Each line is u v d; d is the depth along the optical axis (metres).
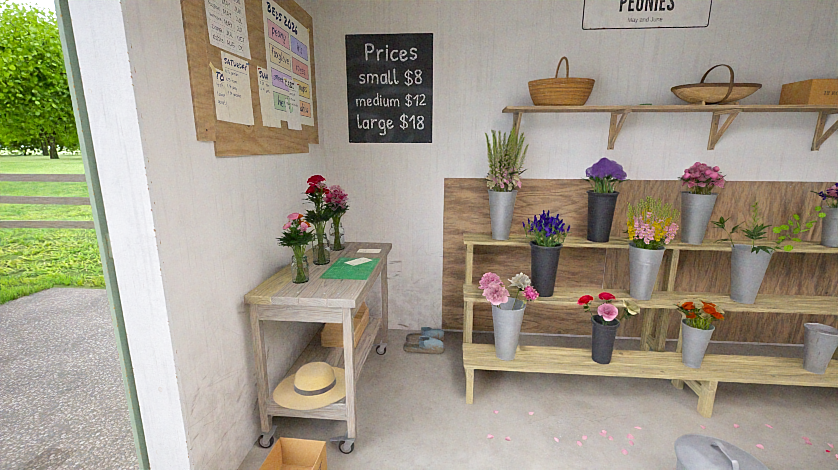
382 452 1.855
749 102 2.545
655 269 2.258
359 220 2.945
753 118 2.564
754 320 2.849
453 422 2.060
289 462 1.774
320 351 2.237
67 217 7.770
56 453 1.840
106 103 1.152
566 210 2.791
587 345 2.869
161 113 1.255
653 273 2.265
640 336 2.949
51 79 39.744
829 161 2.581
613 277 2.868
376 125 2.775
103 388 2.336
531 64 2.607
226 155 1.598
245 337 1.802
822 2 2.391
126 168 1.191
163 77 1.260
